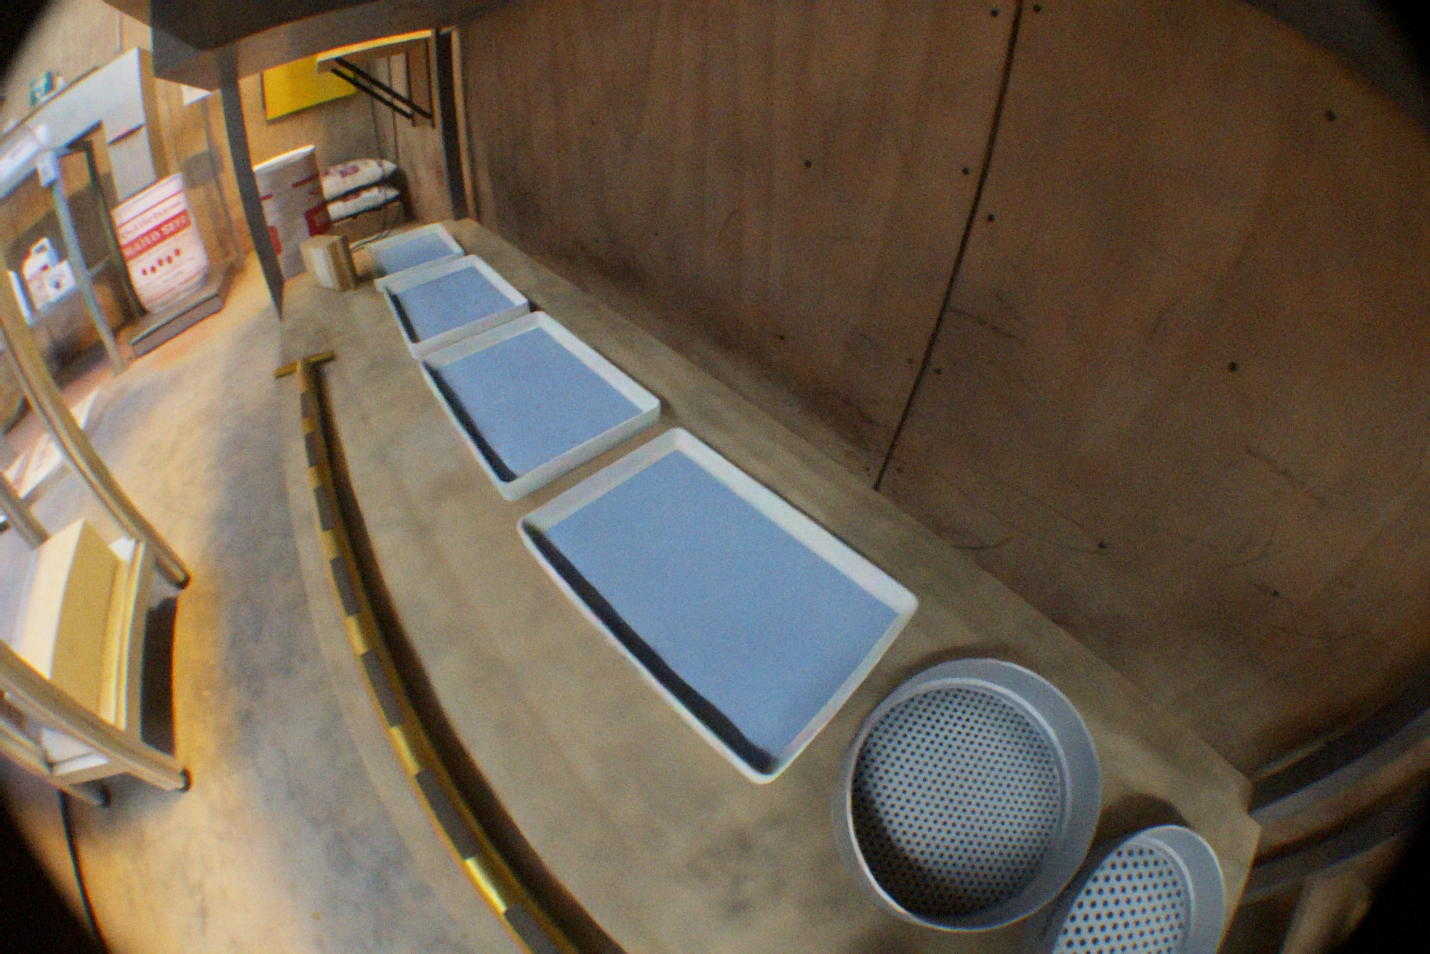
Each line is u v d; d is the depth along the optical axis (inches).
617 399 22.88
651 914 8.35
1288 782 6.08
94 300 28.66
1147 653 13.18
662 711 12.87
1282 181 5.22
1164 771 9.95
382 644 12.29
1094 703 12.57
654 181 23.38
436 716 11.69
